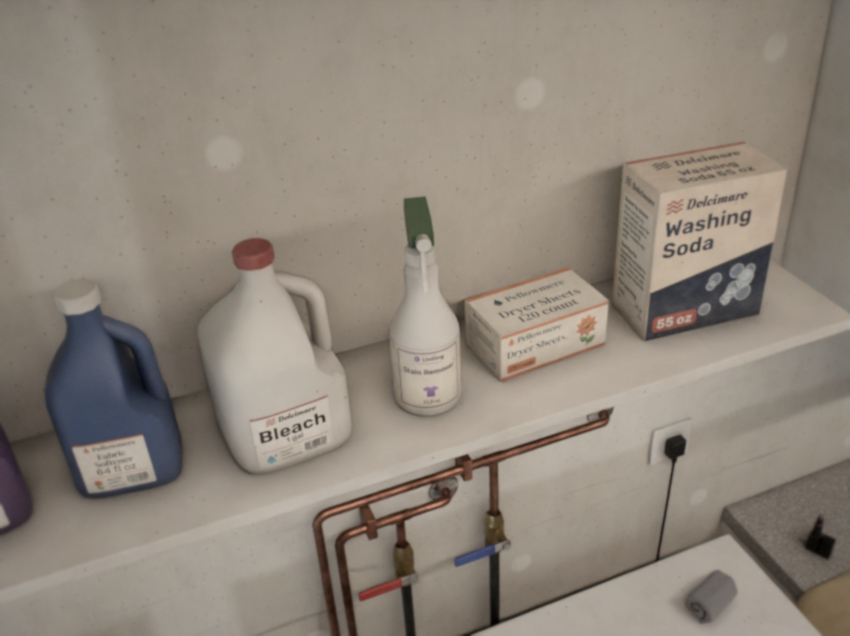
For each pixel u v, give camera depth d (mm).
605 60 1185
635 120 1256
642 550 1826
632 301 1257
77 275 1050
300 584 1475
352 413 1146
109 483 1021
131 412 978
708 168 1172
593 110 1219
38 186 979
